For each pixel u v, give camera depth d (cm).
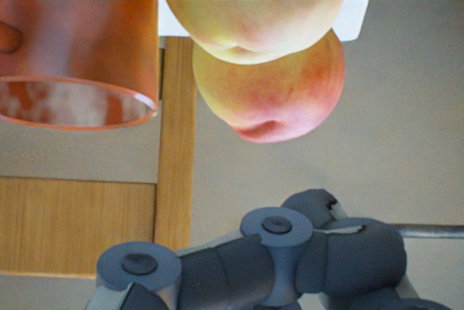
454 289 104.4
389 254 22.3
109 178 107.6
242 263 21.5
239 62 43.7
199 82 53.7
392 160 107.5
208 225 106.3
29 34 39.5
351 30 60.2
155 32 42.9
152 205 94.1
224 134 108.5
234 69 51.6
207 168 107.7
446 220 106.0
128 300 19.6
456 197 106.5
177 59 96.0
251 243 21.8
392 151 107.7
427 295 104.3
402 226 97.8
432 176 107.1
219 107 53.4
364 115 108.7
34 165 108.1
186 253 21.6
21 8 39.9
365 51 110.3
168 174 93.9
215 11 39.7
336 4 40.8
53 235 93.1
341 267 22.1
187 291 20.8
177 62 95.9
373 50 110.3
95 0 40.2
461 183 106.8
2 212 93.3
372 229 22.7
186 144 94.5
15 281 105.4
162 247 21.3
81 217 93.5
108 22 40.3
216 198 106.9
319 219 24.9
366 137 108.1
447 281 104.6
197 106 109.2
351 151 107.8
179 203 93.5
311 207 25.3
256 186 107.2
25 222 93.2
